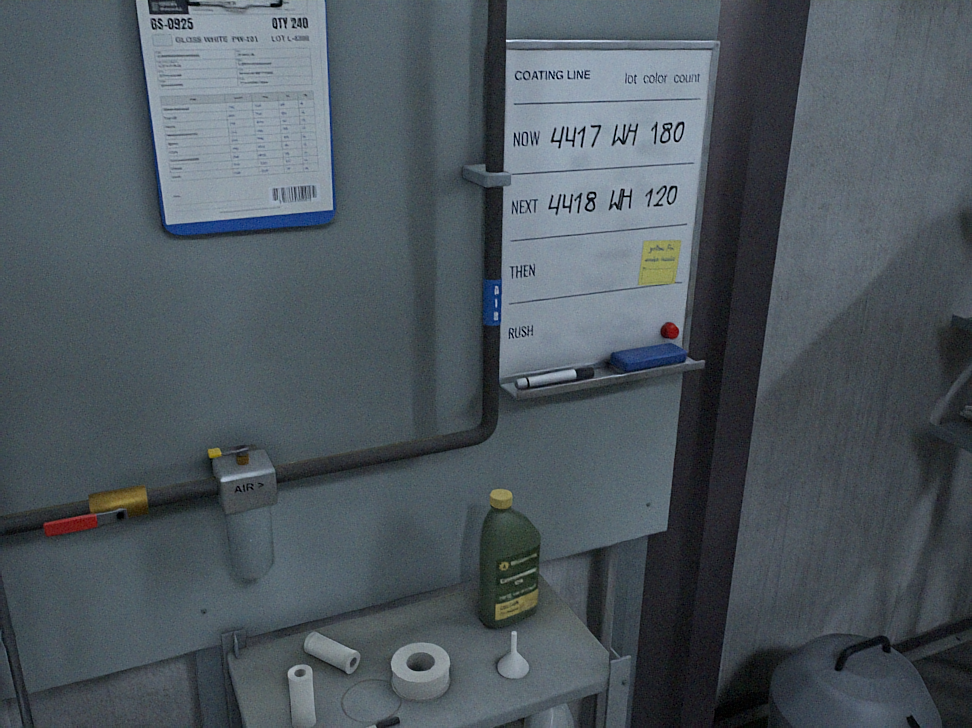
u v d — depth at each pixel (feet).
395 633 4.696
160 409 4.038
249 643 5.383
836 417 6.919
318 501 4.542
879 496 7.492
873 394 7.010
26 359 3.728
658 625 6.461
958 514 8.074
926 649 8.495
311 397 4.330
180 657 5.215
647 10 4.381
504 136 4.232
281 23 3.650
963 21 6.094
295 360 4.231
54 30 3.374
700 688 6.327
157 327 3.909
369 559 4.794
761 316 5.359
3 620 3.962
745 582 7.135
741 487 5.796
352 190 4.067
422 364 4.525
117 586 4.241
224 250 3.917
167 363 3.981
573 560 6.275
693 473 5.803
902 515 7.730
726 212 5.148
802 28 4.775
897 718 5.814
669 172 4.709
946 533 8.096
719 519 5.812
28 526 3.693
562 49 4.219
